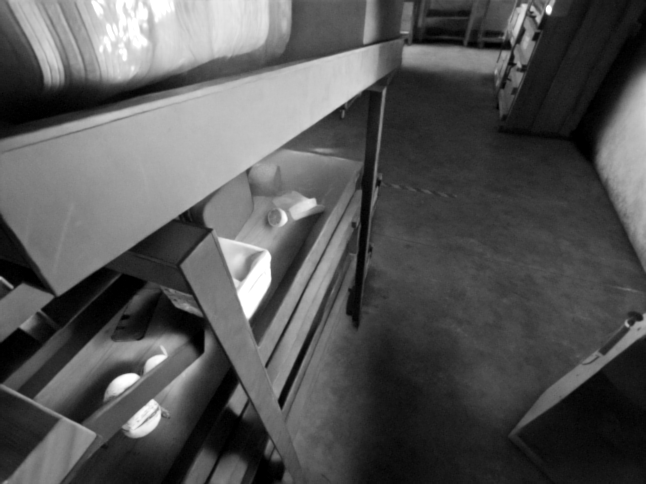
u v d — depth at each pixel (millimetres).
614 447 900
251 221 1042
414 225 2257
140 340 733
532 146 3077
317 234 991
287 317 770
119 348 720
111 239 209
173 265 232
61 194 174
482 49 5837
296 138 3311
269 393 494
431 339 1608
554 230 2188
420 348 1574
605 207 2362
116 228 211
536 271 1922
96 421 217
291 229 1008
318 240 873
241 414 748
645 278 1866
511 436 1264
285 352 724
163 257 235
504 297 1788
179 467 554
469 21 5777
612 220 2252
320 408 1380
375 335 1631
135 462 559
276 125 387
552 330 1631
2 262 2073
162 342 728
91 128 181
